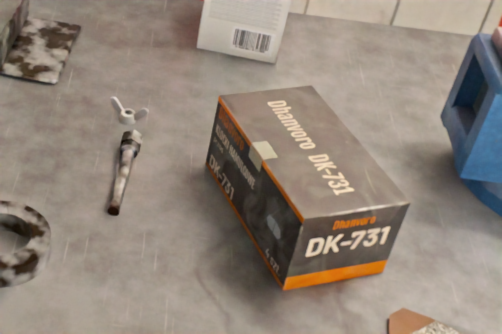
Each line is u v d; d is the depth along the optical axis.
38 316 0.597
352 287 0.651
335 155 0.656
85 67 0.849
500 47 0.715
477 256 0.692
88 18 0.924
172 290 0.629
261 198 0.653
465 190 0.757
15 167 0.719
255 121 0.681
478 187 0.748
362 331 0.618
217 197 0.716
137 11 0.947
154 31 0.917
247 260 0.661
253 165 0.660
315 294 0.641
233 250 0.668
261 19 0.864
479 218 0.729
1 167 0.717
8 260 0.611
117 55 0.872
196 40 0.911
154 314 0.609
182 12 0.956
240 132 0.674
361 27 0.969
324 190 0.622
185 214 0.695
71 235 0.663
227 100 0.700
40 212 0.679
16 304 0.604
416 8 2.028
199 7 0.969
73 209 0.686
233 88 0.847
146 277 0.636
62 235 0.662
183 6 0.967
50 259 0.641
